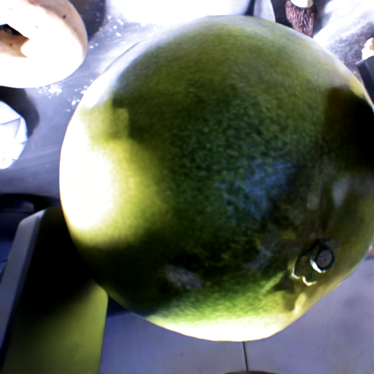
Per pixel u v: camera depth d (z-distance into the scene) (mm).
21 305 86
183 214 74
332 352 654
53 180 505
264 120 76
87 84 383
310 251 82
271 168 76
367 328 660
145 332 708
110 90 84
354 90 91
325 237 84
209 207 74
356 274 696
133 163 76
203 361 676
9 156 415
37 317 88
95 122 83
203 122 75
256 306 83
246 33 86
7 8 271
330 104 83
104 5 318
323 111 82
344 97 87
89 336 98
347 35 387
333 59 93
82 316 98
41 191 521
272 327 91
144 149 75
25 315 86
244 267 78
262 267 79
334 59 94
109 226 79
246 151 75
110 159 78
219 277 77
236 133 75
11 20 278
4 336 82
